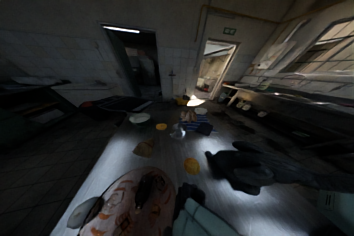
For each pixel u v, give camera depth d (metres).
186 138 0.461
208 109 2.291
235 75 2.368
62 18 1.102
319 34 1.240
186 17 1.303
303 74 1.394
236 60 2.018
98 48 1.396
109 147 0.389
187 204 0.098
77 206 0.210
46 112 1.385
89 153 0.996
